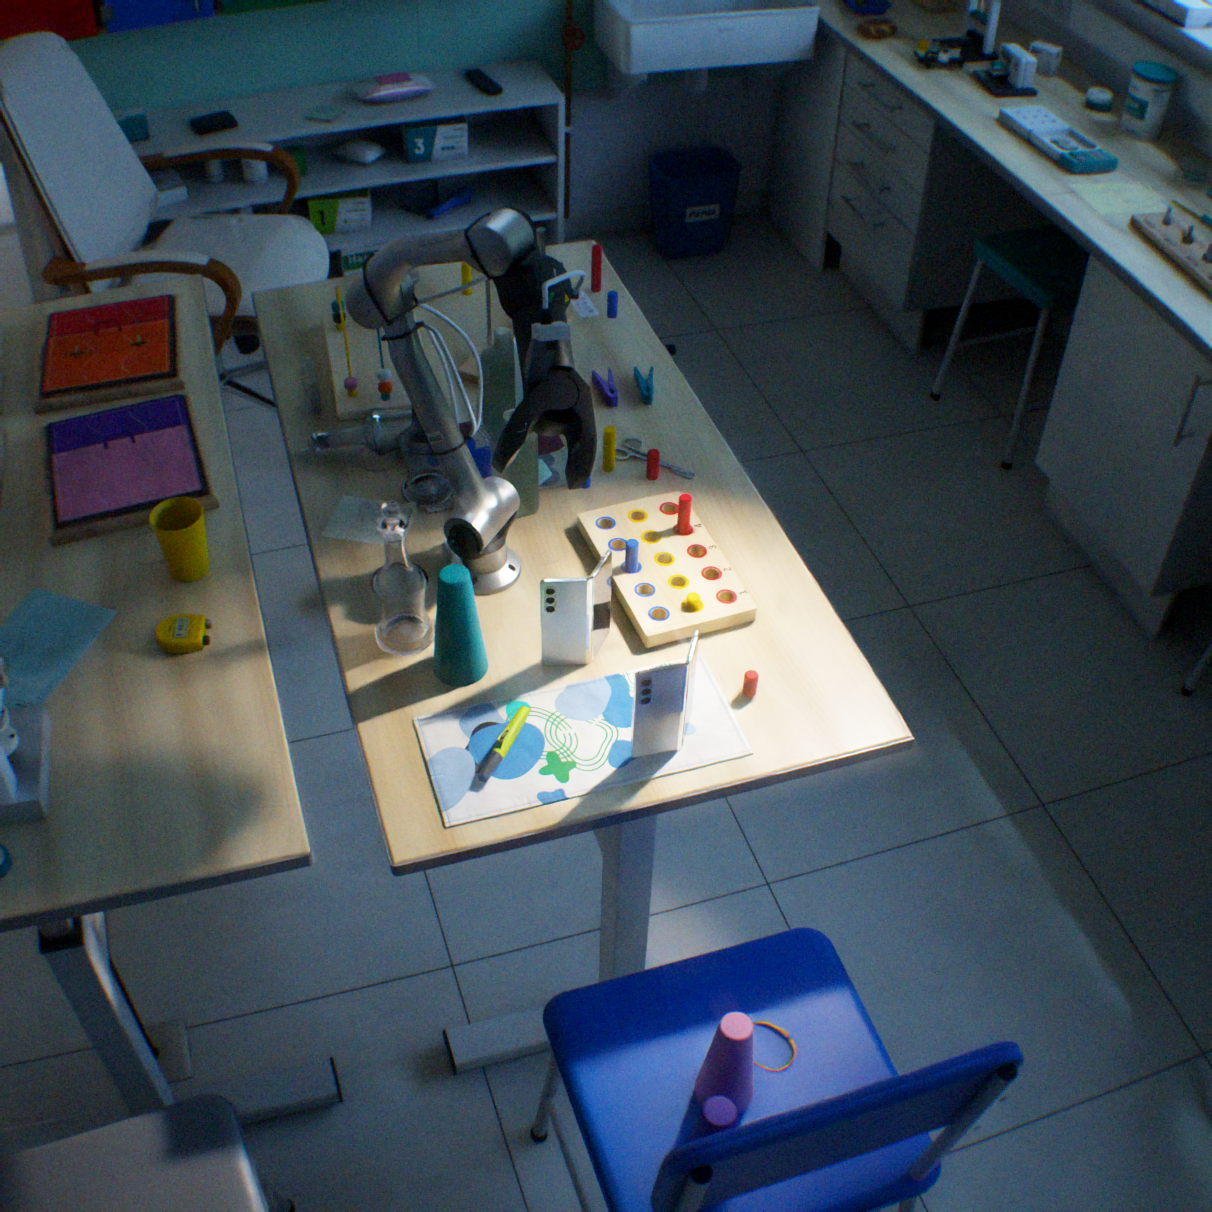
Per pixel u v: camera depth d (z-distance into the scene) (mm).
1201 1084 2204
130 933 2378
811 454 3463
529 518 2095
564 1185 2072
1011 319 3988
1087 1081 2213
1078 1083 2211
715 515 2113
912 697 2860
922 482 3394
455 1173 2080
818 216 4049
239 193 3517
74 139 2891
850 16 3694
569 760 1746
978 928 2443
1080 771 2720
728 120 4151
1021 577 3146
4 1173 1577
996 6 3391
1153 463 2775
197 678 1751
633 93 3988
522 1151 2113
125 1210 1558
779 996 1822
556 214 3827
